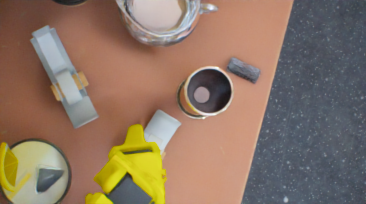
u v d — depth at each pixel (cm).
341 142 215.5
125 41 115.9
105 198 92.2
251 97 117.3
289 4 117.9
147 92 116.1
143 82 116.1
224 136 117.0
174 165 116.4
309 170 214.8
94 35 115.6
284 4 117.8
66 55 115.0
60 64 111.2
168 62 116.4
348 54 215.9
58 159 102.0
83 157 115.4
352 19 216.0
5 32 114.6
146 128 115.8
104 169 95.7
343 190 215.5
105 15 115.7
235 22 117.2
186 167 116.5
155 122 115.5
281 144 214.3
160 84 116.3
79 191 115.3
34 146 101.8
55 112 115.1
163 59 116.4
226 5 117.1
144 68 116.1
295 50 214.7
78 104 115.1
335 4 215.7
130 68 116.0
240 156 117.1
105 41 115.7
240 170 117.1
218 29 117.0
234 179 117.0
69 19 115.3
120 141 115.8
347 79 215.8
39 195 101.8
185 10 115.9
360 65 216.1
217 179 116.8
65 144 115.2
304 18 215.0
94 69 115.6
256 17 117.5
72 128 115.3
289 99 214.5
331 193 215.2
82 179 115.3
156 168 100.6
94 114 114.0
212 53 116.9
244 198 213.4
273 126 214.1
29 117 114.8
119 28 115.9
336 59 215.6
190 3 115.7
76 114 114.8
